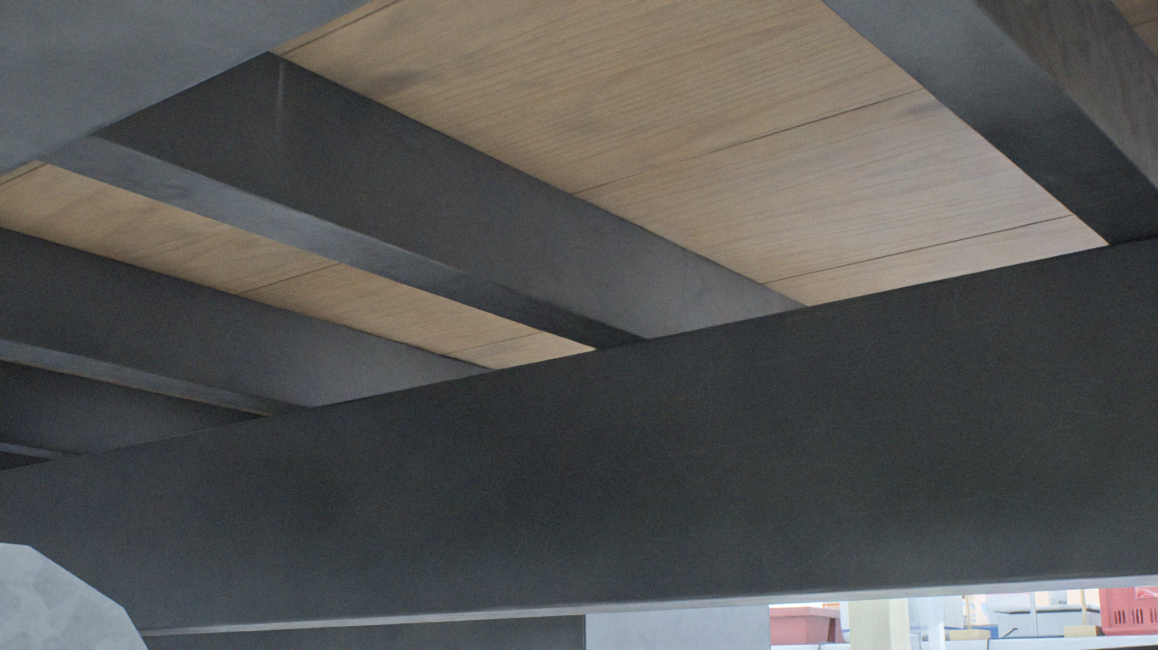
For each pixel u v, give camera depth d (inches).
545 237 38.55
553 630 61.15
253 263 46.34
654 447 40.82
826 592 36.42
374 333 55.05
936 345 35.50
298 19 5.94
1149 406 31.78
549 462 43.40
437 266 34.98
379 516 48.08
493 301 38.00
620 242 41.55
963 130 35.43
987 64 23.86
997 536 33.59
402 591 46.70
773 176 38.56
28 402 60.17
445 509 46.04
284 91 31.38
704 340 40.30
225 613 52.78
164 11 5.88
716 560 38.74
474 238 36.05
